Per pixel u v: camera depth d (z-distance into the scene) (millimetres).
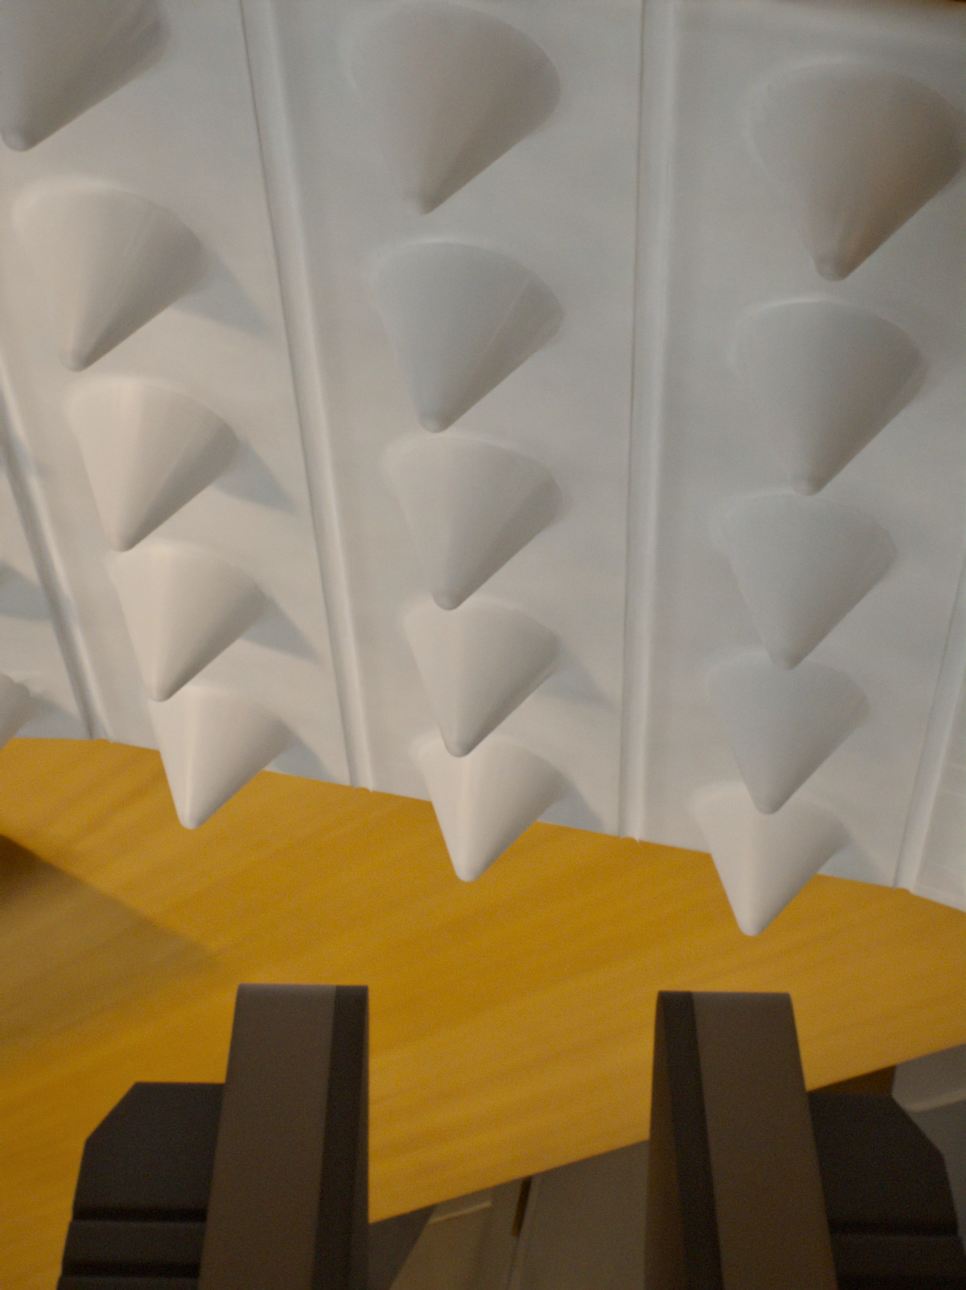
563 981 330
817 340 208
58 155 213
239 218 215
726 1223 142
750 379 212
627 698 266
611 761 276
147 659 259
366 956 336
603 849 299
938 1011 314
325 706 279
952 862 275
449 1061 359
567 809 286
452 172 190
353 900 323
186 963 350
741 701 252
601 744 273
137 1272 145
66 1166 428
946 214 197
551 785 279
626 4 187
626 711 268
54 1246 465
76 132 211
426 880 315
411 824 303
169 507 238
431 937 327
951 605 239
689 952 316
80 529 260
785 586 229
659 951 317
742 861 273
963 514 227
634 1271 2430
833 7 183
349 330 224
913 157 187
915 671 249
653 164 201
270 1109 150
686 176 200
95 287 215
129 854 326
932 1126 2191
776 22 185
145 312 217
